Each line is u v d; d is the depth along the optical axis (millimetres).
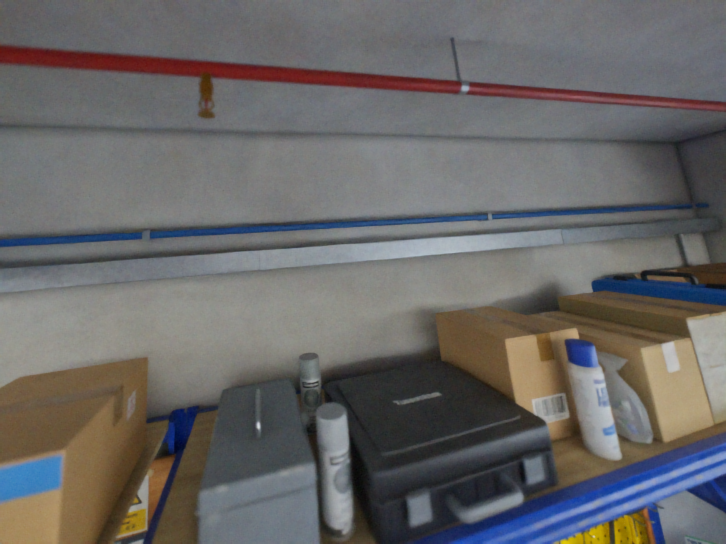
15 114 906
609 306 919
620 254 1508
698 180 1690
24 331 891
